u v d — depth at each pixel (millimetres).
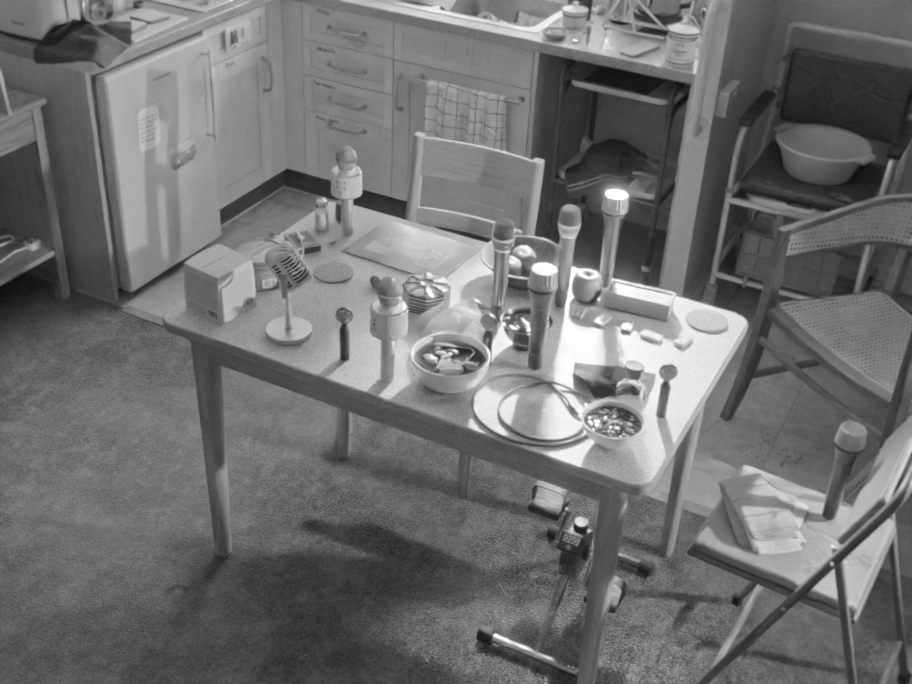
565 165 4366
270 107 4595
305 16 4429
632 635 2898
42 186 3886
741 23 3772
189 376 3759
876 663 2856
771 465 3500
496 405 2425
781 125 4048
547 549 3147
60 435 3471
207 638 2828
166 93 3960
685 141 3872
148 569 3016
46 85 3780
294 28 4479
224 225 4651
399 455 3463
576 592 3015
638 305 2743
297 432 3535
